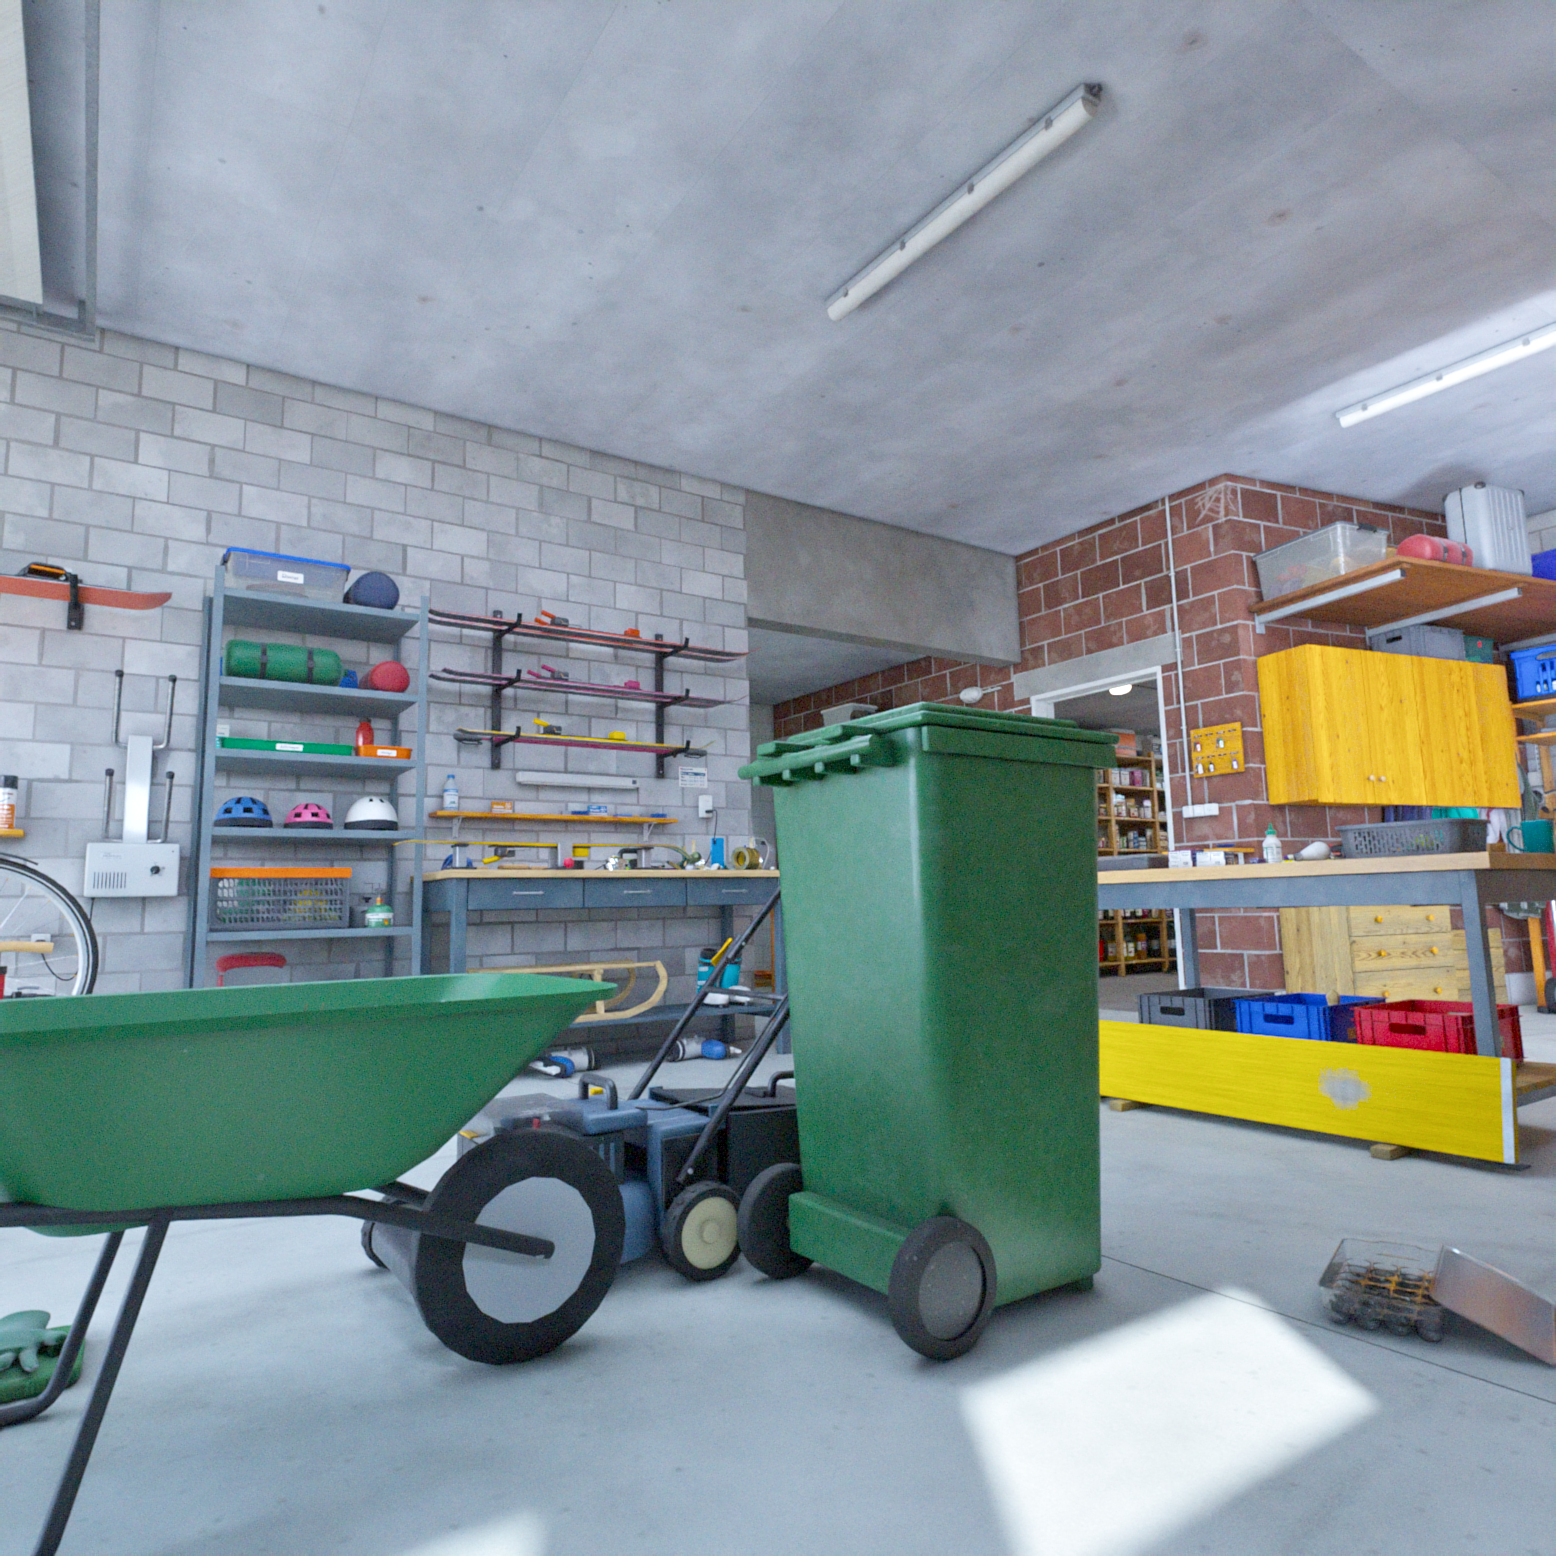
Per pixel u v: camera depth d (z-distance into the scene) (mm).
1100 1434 1304
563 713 4978
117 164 3193
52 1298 1863
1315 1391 1404
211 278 3770
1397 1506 1136
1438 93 2984
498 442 4959
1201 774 5698
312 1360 1576
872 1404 1396
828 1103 1830
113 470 4029
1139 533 6157
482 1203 1526
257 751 3788
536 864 4807
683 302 3986
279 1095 1208
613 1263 1638
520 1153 1572
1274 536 5787
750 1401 1413
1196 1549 1069
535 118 3047
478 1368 1535
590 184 3328
